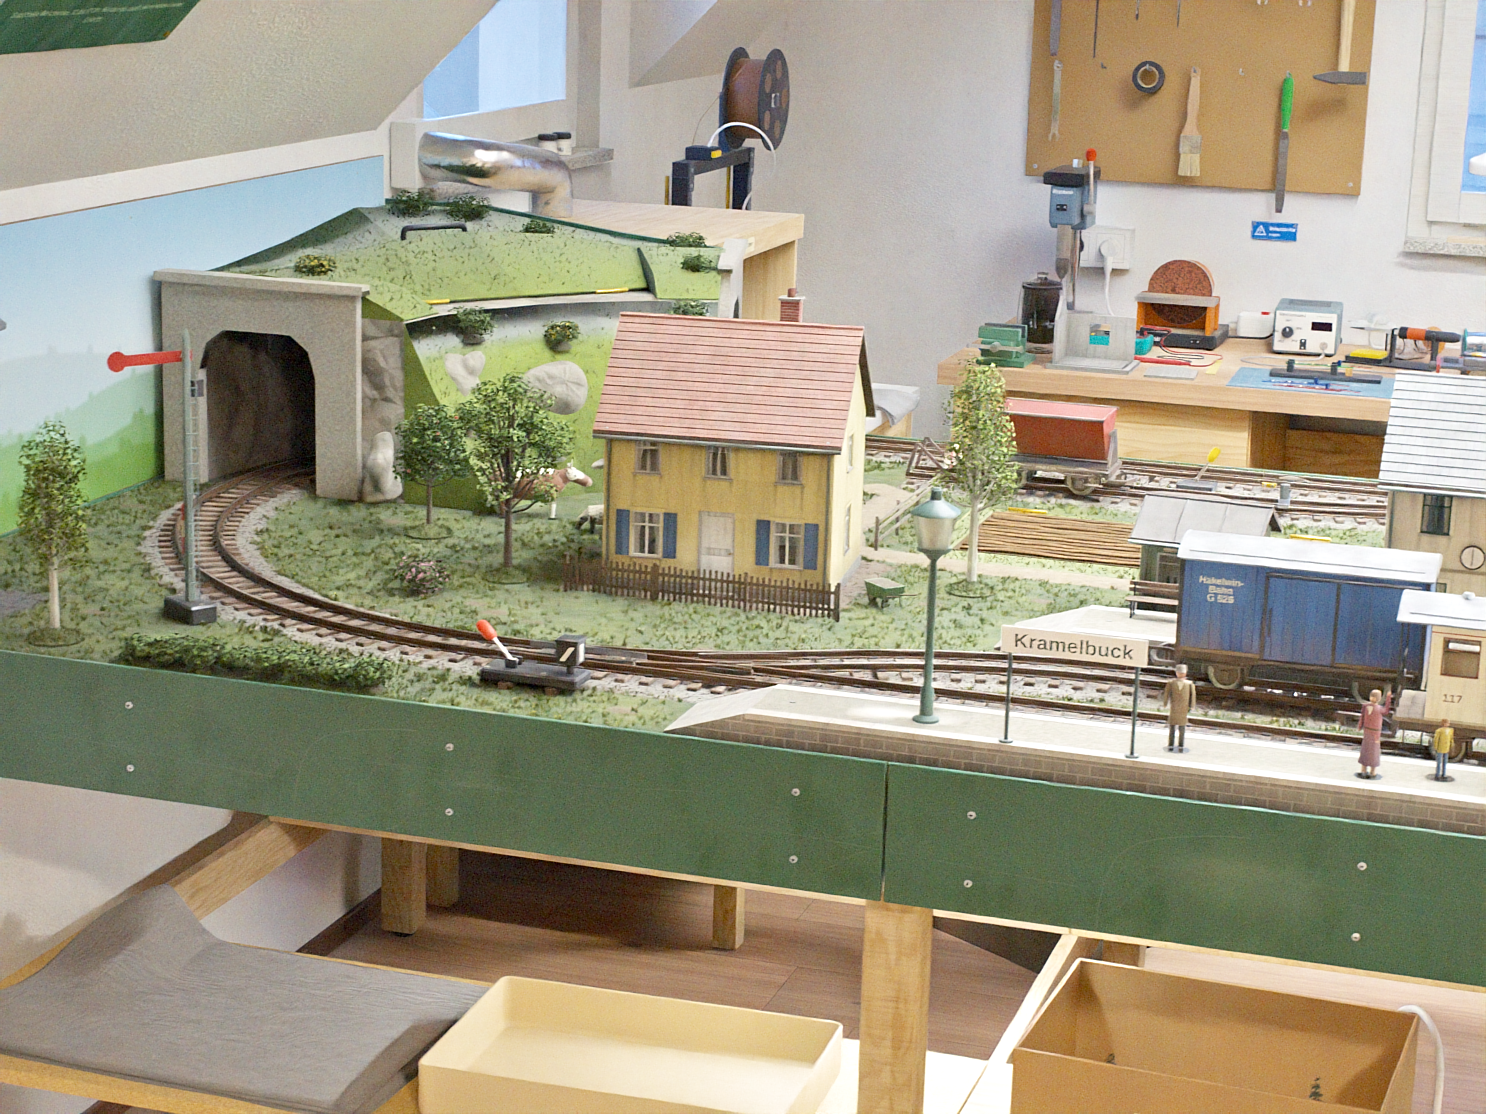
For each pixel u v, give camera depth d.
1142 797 2.416
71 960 3.260
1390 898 2.367
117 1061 3.001
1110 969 2.923
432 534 3.296
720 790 2.541
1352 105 5.278
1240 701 2.713
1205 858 2.410
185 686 2.695
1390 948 2.376
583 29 5.002
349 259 3.618
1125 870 2.436
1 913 3.363
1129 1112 2.671
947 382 4.954
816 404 3.018
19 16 2.812
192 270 3.514
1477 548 2.821
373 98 3.991
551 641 2.803
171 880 3.614
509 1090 2.863
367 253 3.639
